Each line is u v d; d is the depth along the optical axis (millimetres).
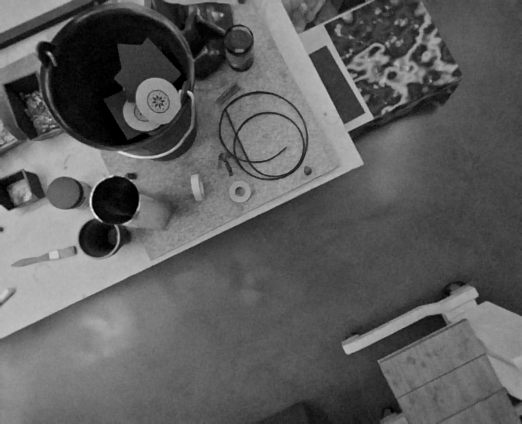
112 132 726
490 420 1213
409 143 1701
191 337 1623
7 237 812
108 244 799
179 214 800
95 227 754
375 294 1641
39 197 794
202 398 1601
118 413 1594
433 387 1222
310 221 1669
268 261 1653
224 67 829
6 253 809
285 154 812
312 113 820
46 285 804
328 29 1460
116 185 616
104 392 1601
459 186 1685
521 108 1718
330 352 1619
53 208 818
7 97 763
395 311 1635
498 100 1720
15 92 803
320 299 1639
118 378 1607
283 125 818
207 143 814
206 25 768
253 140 815
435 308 1472
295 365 1614
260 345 1621
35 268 807
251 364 1614
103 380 1606
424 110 1715
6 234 813
